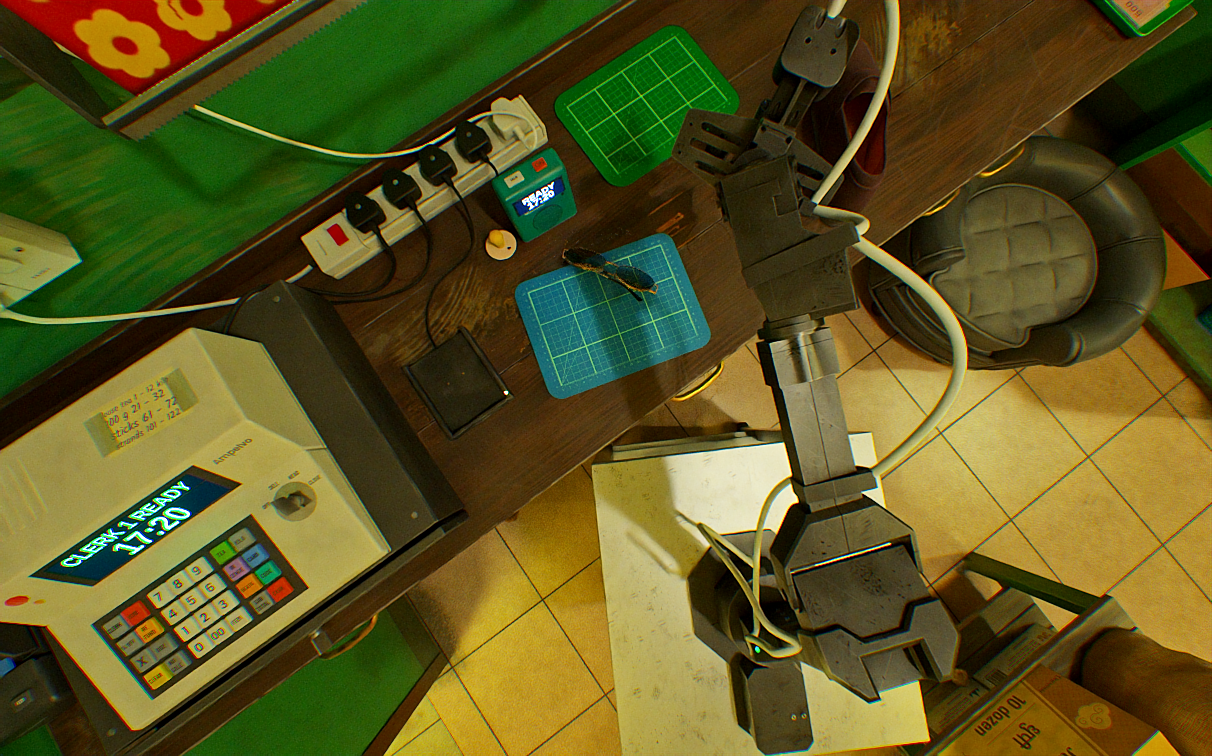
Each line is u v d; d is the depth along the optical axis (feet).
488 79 1.982
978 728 3.119
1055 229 4.001
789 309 0.986
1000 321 3.912
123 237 1.590
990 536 4.601
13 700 1.551
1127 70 4.736
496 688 4.428
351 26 1.467
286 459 1.493
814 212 1.093
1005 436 4.732
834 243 0.911
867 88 1.800
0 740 1.557
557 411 1.969
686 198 2.096
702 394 4.797
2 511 1.312
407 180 1.899
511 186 1.751
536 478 1.932
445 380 1.948
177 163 1.494
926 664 0.980
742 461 2.383
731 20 2.215
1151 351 4.844
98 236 1.535
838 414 1.041
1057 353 3.662
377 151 1.944
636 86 2.158
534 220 1.933
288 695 2.903
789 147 1.251
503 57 1.933
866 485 1.036
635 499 2.359
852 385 4.805
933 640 0.976
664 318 2.011
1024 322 3.916
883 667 1.012
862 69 1.888
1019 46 2.193
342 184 1.934
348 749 3.027
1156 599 4.519
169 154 1.456
